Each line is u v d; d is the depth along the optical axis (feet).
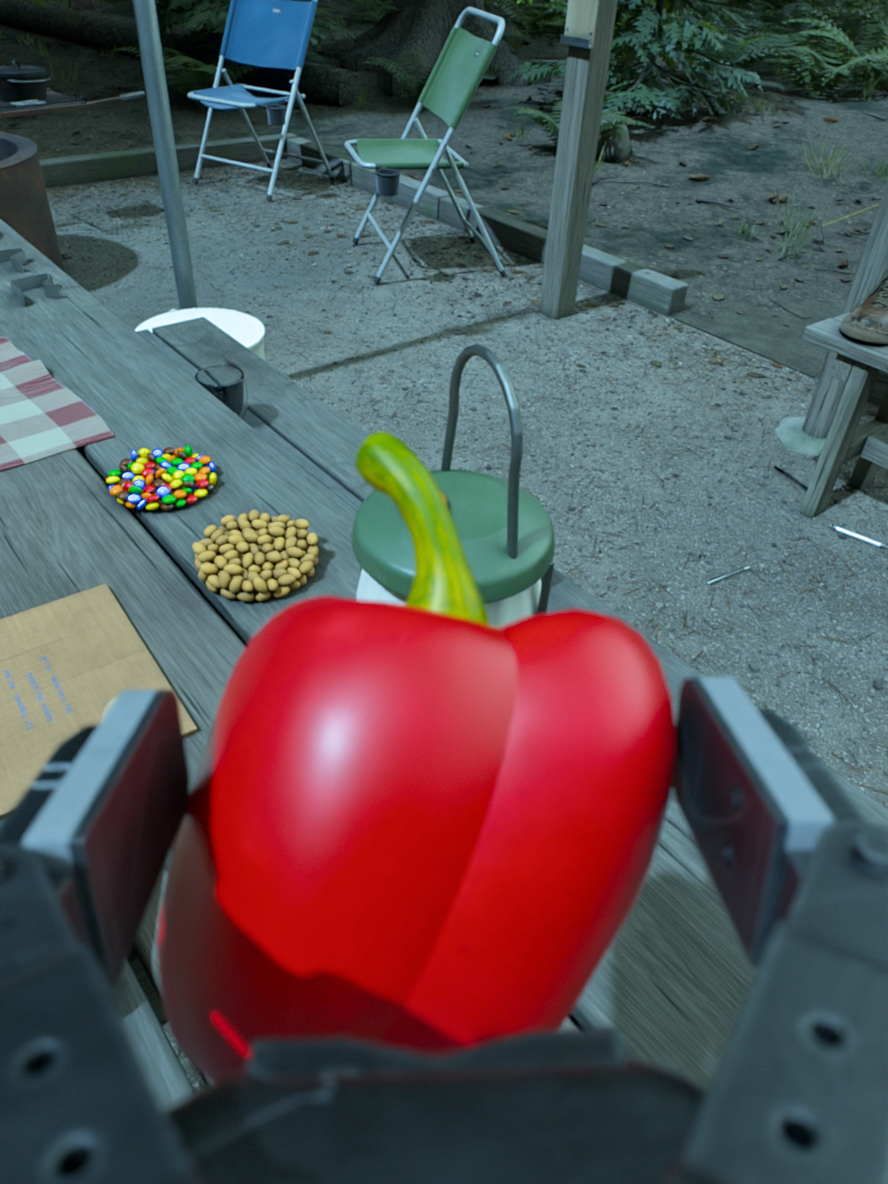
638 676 0.390
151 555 2.119
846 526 6.855
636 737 0.378
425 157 10.826
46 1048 0.199
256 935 0.348
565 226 9.381
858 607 6.033
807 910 0.260
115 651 1.827
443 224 12.905
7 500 2.278
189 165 14.726
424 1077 0.213
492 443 7.629
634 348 9.498
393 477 0.465
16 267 3.635
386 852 0.344
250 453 2.532
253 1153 0.194
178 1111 0.206
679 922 1.409
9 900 0.266
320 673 0.361
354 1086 0.211
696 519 6.822
